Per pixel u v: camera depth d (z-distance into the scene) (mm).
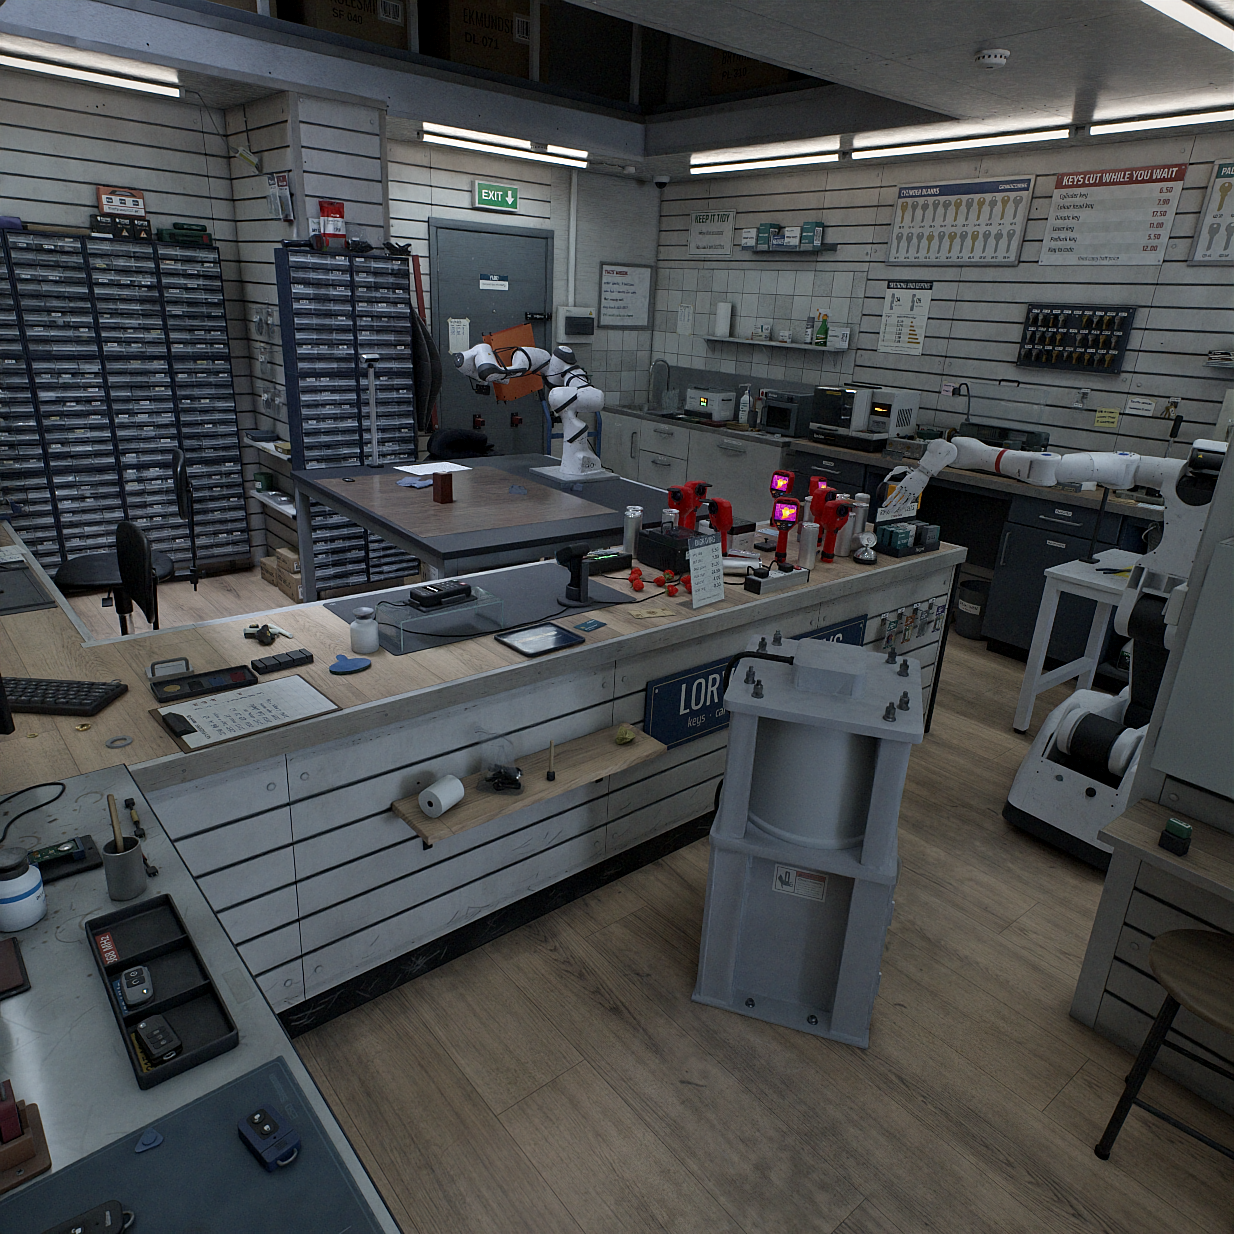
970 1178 1846
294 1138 889
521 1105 1945
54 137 4222
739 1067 2069
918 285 5129
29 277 4190
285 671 2051
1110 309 4383
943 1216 1768
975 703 4040
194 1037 1014
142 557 2516
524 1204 1742
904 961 2429
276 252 4123
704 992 2247
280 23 3948
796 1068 2075
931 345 5137
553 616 2475
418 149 5308
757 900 2189
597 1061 2063
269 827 1872
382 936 2158
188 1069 976
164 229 4481
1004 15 2492
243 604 4771
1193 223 4087
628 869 2717
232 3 3988
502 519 3303
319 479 3795
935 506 5246
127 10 3558
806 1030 2173
